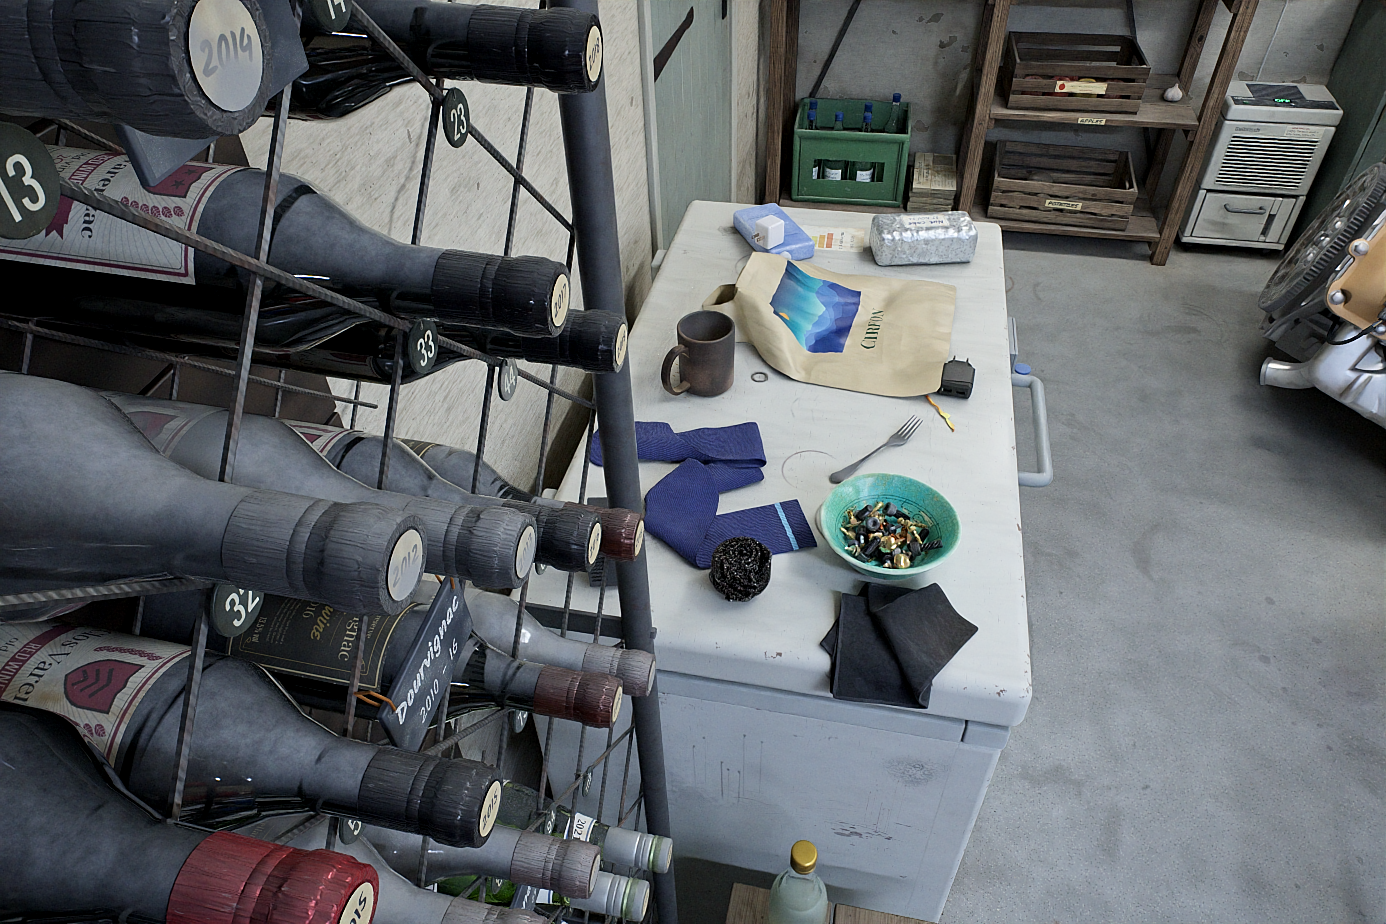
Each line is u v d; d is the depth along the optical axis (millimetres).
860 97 3500
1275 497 2374
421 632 423
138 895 255
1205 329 2932
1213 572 2195
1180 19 3112
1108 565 2218
